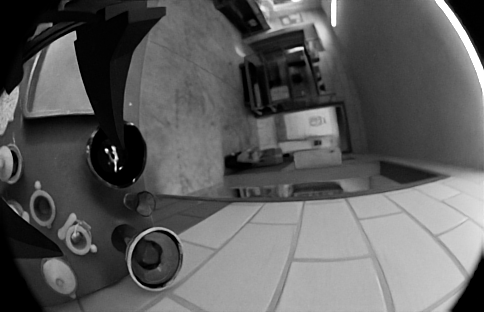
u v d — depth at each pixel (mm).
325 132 4815
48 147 115
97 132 188
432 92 577
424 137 851
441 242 113
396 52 913
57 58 92
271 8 2952
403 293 90
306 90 3236
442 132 554
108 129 69
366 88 2201
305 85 3233
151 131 1245
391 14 612
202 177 1846
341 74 2849
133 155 273
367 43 1500
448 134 474
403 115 1207
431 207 252
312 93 3187
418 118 907
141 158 267
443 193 265
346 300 147
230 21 3075
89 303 93
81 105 179
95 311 84
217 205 841
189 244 425
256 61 4656
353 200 576
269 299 199
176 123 1538
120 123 70
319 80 2907
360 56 1963
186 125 1676
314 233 406
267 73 3219
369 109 2318
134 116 309
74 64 140
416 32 431
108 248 202
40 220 68
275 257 330
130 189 287
